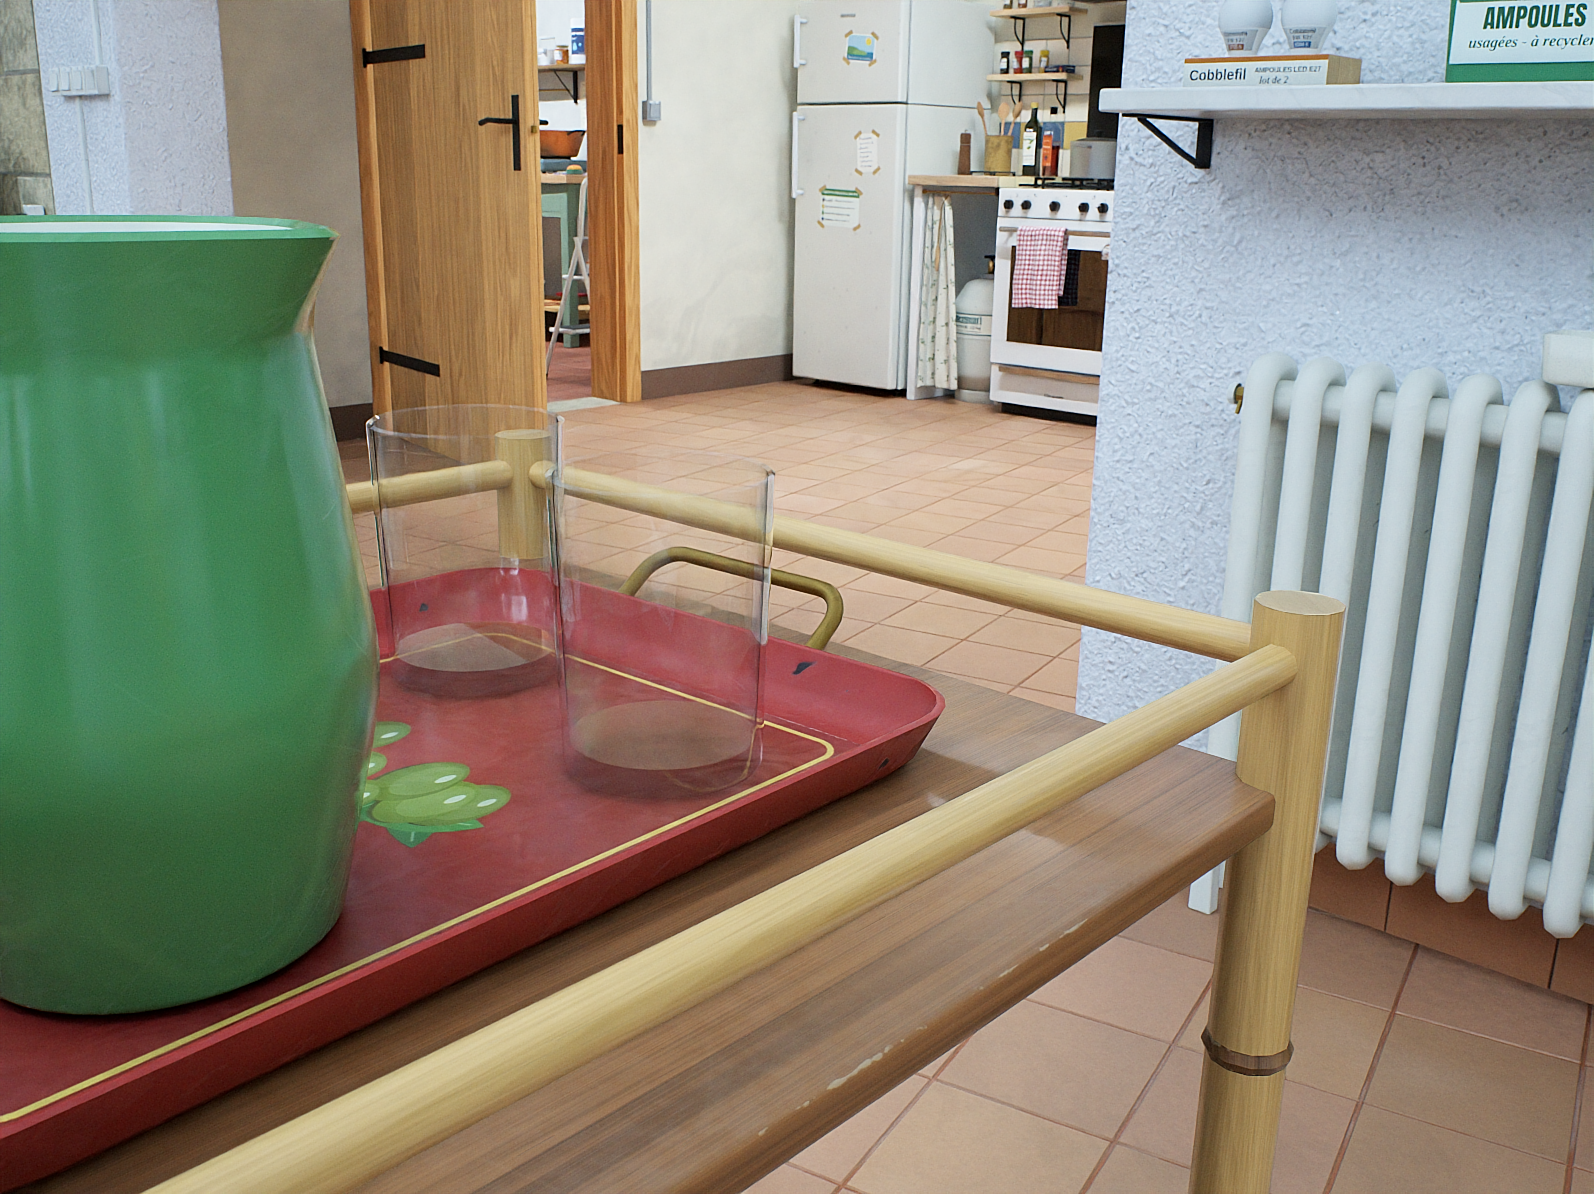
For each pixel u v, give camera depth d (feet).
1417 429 5.302
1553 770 5.417
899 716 1.646
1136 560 6.664
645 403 19.252
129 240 0.925
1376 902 6.158
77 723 0.963
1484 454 5.359
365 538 12.206
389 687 1.765
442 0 13.939
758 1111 1.005
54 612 0.951
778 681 1.761
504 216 13.616
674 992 0.885
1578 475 4.946
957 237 19.894
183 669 0.986
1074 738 1.676
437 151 14.527
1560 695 5.338
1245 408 5.720
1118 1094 5.042
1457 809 5.443
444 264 14.797
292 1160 0.711
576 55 25.223
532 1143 0.968
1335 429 5.737
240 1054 0.977
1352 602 5.802
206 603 0.991
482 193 13.890
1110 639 6.841
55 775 0.969
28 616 0.948
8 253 0.903
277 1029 0.992
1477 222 5.399
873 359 19.973
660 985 0.878
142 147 12.835
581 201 19.892
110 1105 0.907
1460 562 5.316
